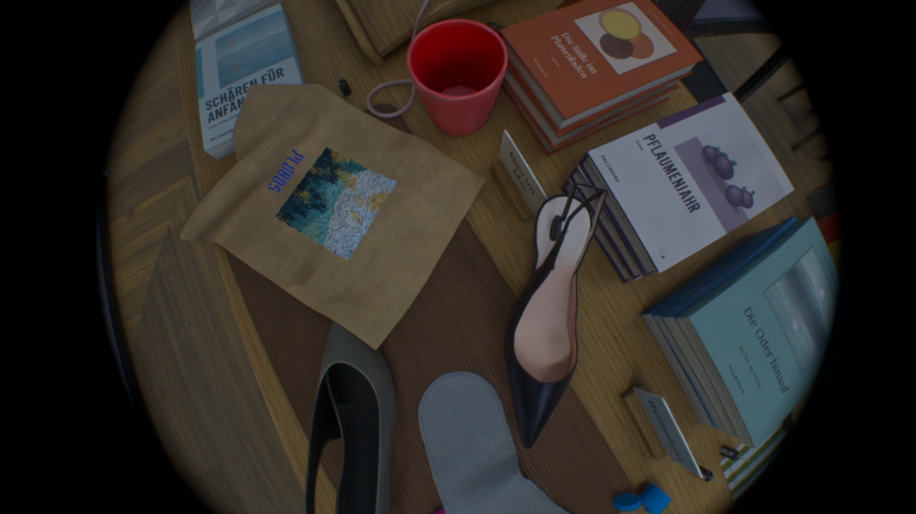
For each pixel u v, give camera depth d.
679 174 0.309
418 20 0.394
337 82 0.430
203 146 0.379
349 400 0.321
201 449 0.977
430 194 0.379
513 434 0.326
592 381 0.343
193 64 0.444
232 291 0.363
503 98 0.424
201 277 1.123
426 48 0.351
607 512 0.306
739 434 0.263
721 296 0.277
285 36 0.420
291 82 0.401
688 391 0.330
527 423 0.304
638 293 0.365
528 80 0.355
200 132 0.414
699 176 0.309
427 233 0.369
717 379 0.268
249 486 0.954
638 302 0.363
